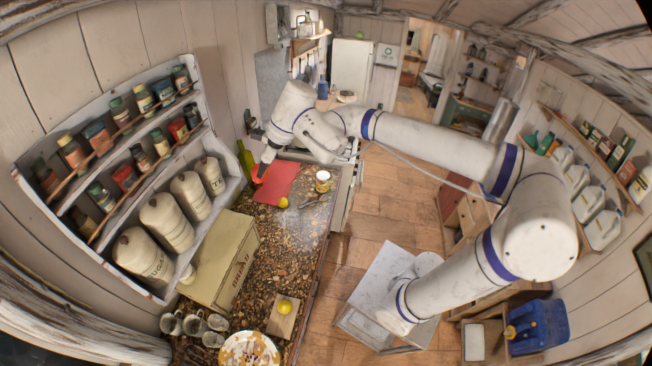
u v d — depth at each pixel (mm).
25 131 167
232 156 806
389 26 2624
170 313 635
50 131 225
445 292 406
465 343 972
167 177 644
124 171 420
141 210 514
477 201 1416
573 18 642
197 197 648
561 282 668
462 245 1592
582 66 496
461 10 1785
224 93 856
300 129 559
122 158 450
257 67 1064
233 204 1143
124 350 363
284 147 1507
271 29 1015
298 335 703
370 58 2490
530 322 611
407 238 2006
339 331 1417
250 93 1076
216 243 744
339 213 1799
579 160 661
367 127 559
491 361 831
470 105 2667
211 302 585
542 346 467
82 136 315
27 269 174
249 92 1063
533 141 1062
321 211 1112
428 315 506
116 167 435
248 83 1028
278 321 712
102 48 290
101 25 258
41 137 209
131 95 418
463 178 1715
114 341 341
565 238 148
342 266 1821
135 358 395
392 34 2702
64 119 257
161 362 507
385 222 2157
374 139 567
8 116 120
